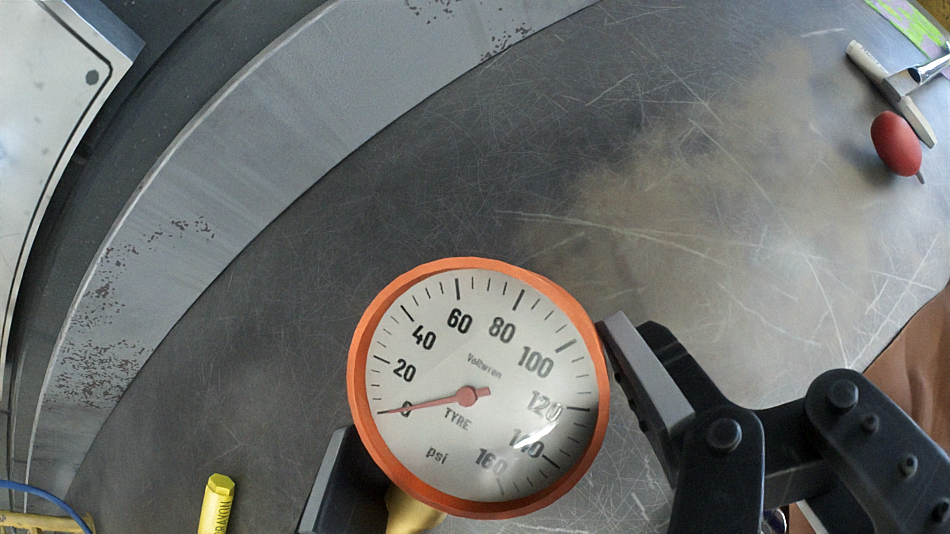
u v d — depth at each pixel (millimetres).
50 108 71
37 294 141
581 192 163
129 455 207
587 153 169
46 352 168
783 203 130
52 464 200
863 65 120
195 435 186
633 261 145
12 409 151
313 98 171
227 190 181
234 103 145
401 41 172
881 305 96
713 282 132
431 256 175
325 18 138
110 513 199
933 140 84
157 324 212
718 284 131
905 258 94
